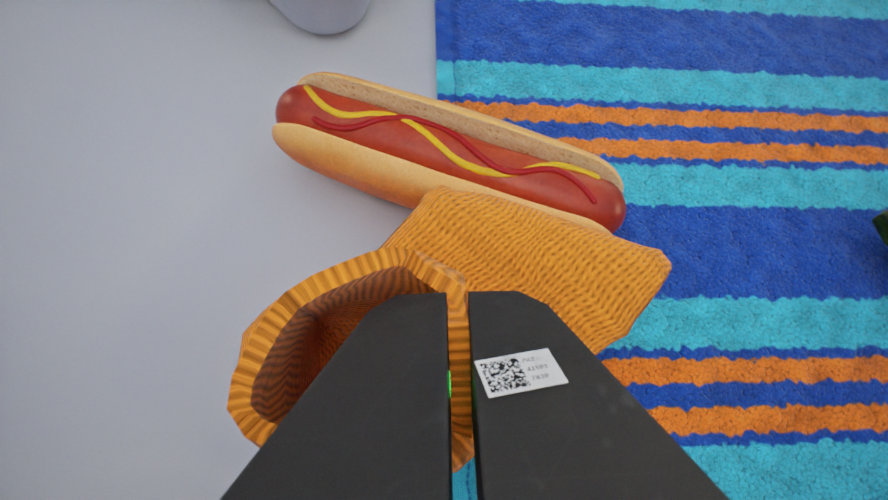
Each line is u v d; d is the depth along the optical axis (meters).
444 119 0.198
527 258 0.154
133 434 0.173
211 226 0.205
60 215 0.201
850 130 0.248
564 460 0.063
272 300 0.195
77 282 0.192
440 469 0.062
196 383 0.181
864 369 0.201
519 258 0.154
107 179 0.209
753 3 0.278
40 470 0.167
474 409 0.081
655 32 0.263
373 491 0.060
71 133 0.216
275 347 0.091
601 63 0.252
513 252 0.154
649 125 0.239
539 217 0.160
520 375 0.076
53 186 0.206
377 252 0.095
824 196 0.232
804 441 0.188
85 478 0.167
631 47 0.258
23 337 0.182
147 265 0.197
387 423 0.069
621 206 0.186
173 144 0.218
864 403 0.195
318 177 0.218
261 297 0.195
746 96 0.251
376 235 0.210
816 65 0.264
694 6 0.273
